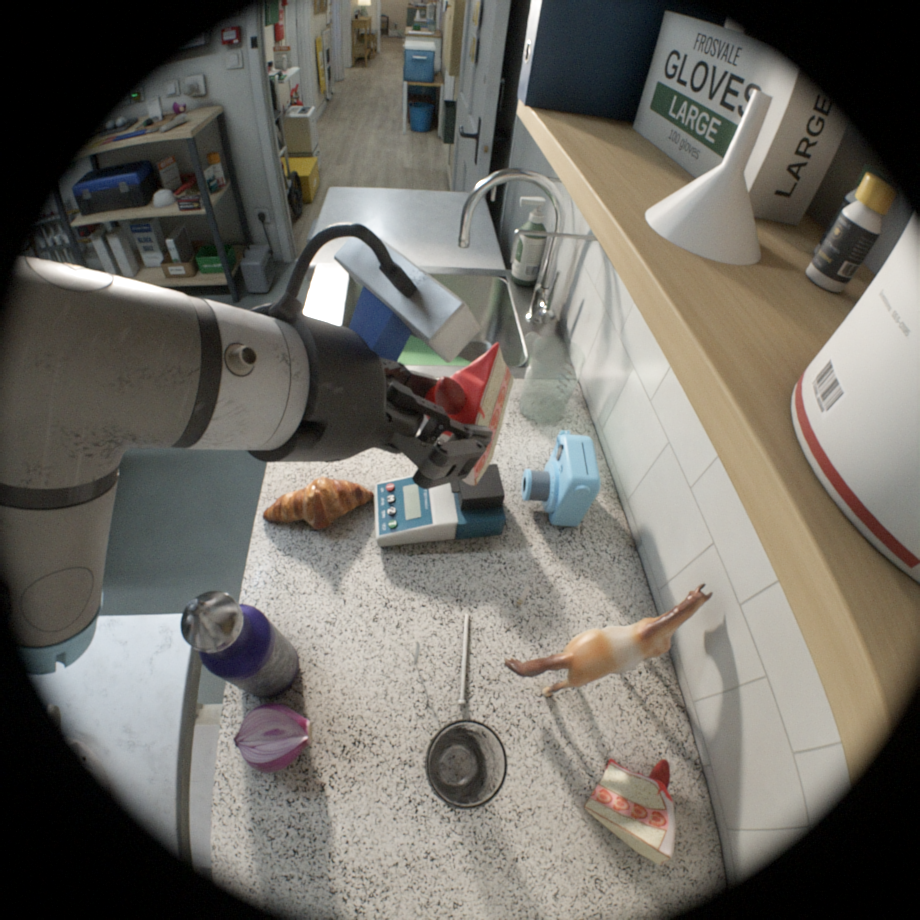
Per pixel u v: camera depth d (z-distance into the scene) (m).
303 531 0.624
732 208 0.235
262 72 1.825
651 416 0.622
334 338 0.204
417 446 0.241
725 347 0.187
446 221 1.312
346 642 0.539
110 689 0.450
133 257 2.198
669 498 0.580
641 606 0.611
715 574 0.485
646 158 0.358
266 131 2.038
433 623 0.566
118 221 2.253
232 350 0.160
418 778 0.457
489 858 0.414
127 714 0.438
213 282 2.245
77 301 0.115
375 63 7.251
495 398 0.367
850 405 0.130
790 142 0.257
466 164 1.739
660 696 0.537
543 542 0.657
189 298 0.158
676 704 0.532
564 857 0.420
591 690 0.535
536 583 0.616
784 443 0.154
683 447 0.547
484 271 1.116
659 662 0.564
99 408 0.125
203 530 1.514
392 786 0.449
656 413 0.609
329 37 4.642
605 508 0.707
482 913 0.379
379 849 0.409
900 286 0.112
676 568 0.563
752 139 0.215
